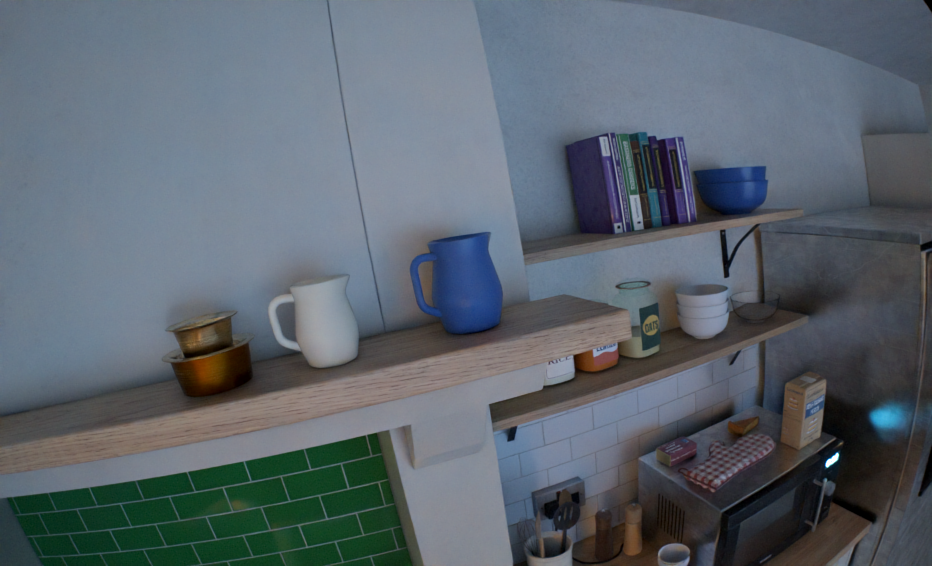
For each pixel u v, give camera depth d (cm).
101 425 41.8
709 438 132.1
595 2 118.8
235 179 54.9
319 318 49.2
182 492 110.8
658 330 121.3
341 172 58.0
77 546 104.0
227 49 51.6
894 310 95.0
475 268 53.2
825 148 151.9
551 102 120.4
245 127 54.1
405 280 62.1
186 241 54.5
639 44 124.2
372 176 59.0
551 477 136.5
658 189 112.0
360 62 56.2
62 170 48.3
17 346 49.6
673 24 126.2
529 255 98.0
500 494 99.3
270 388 46.7
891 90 166.8
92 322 52.5
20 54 42.6
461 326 54.5
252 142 54.7
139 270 53.4
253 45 52.4
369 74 56.7
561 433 134.8
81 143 48.5
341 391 46.9
